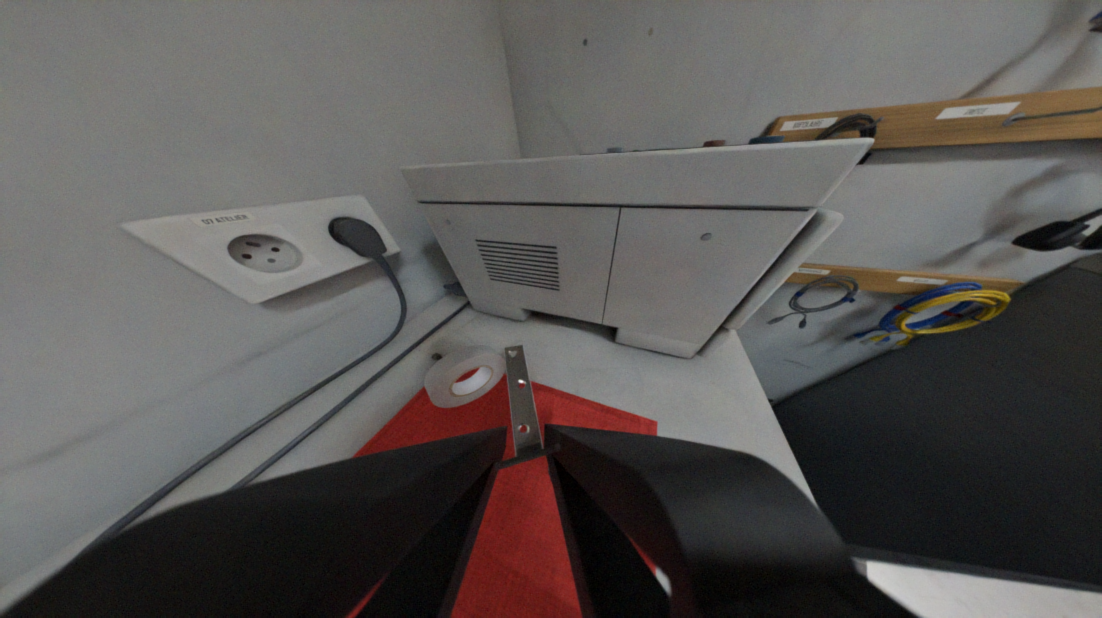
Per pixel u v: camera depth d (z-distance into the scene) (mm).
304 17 191
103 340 144
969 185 347
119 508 162
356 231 216
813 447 715
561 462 58
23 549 136
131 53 134
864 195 393
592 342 271
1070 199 325
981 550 387
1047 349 371
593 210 155
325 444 182
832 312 563
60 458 140
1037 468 356
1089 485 317
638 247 163
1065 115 248
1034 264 384
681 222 140
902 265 447
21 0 109
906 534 476
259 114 180
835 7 281
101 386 147
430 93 305
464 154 383
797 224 120
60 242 128
